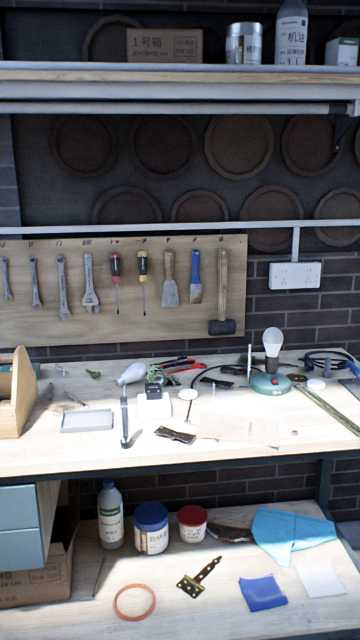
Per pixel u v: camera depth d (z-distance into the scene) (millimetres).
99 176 1522
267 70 1218
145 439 1188
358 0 1441
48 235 1558
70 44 1403
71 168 1491
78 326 1625
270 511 1869
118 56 1420
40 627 1409
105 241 1551
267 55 1466
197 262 1591
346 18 1471
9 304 1575
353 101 1285
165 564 1628
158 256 1586
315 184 1612
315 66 1232
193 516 1718
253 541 1723
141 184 1545
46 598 1482
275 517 1836
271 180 1591
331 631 1408
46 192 1518
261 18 1443
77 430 1221
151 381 1450
